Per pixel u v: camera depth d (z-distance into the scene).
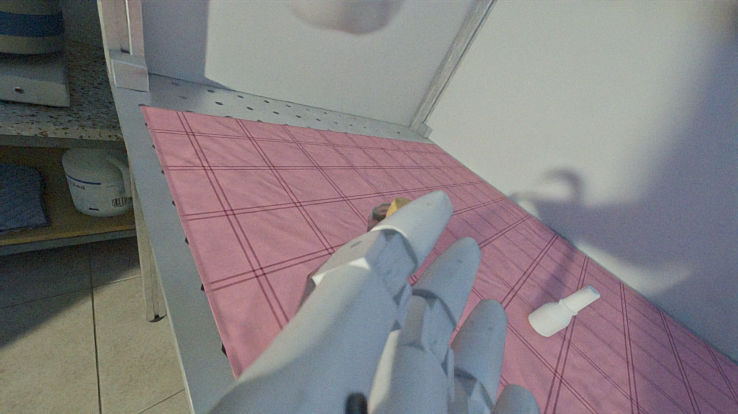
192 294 0.184
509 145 0.751
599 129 0.612
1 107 0.505
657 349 0.416
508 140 0.751
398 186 0.483
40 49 0.530
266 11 0.452
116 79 0.339
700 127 0.511
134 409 0.606
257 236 0.248
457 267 0.069
